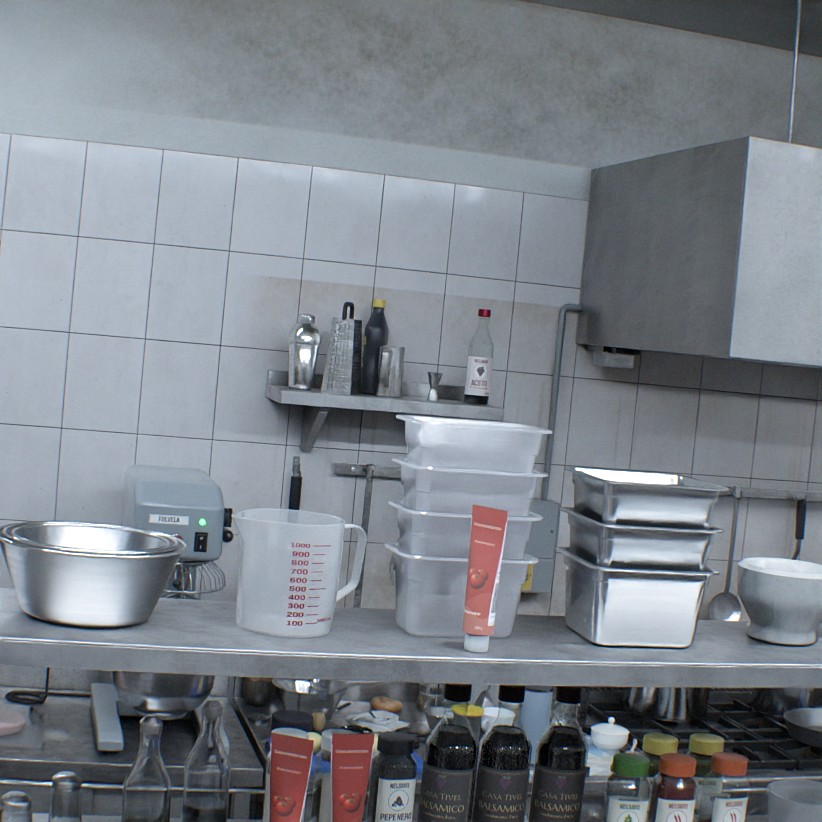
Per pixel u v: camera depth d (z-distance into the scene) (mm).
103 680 3778
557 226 4035
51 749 3224
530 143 3995
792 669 1698
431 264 3950
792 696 4014
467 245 3972
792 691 4013
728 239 3202
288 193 3833
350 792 1641
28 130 3642
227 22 3751
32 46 3625
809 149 3175
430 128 3918
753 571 1807
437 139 3925
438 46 3905
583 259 4061
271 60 3790
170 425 3800
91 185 3696
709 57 4117
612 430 4126
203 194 3774
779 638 1806
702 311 3307
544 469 4057
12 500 3706
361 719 3730
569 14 3995
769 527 4285
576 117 4024
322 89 3832
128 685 3267
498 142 3971
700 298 3321
